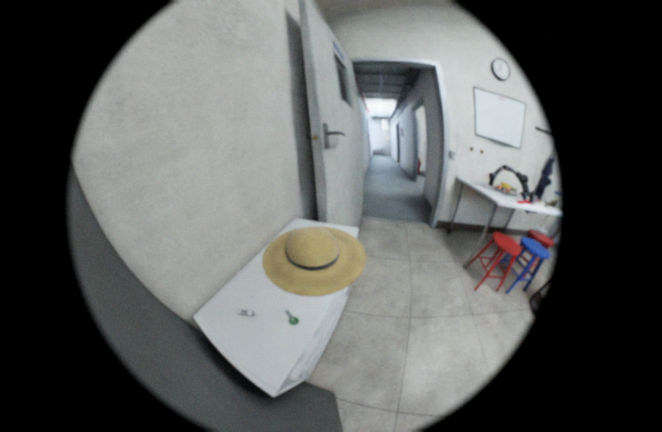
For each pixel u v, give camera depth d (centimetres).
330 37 47.6
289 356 16.8
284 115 54.9
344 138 84.5
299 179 74.7
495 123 42.9
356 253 46.5
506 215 63.3
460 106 63.8
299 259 41.3
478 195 88.5
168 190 19.4
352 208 122.7
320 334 34.2
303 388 20.5
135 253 10.7
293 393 14.3
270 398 8.6
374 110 659.5
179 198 22.5
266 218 54.9
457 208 104.8
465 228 111.3
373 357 39.6
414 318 54.3
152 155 13.8
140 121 8.8
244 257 44.7
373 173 418.5
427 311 54.4
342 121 78.8
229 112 30.6
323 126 57.3
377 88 328.0
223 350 14.9
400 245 126.8
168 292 16.5
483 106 44.7
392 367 30.0
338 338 56.9
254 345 18.3
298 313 28.2
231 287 34.5
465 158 86.2
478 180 83.3
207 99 22.1
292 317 26.9
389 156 933.2
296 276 39.7
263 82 37.8
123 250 8.2
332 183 74.5
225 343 16.8
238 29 15.9
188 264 24.2
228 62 21.3
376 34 62.5
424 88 131.7
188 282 23.1
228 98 28.2
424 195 229.8
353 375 31.8
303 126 71.0
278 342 20.1
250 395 7.1
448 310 46.0
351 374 32.6
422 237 128.9
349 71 88.3
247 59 26.4
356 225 152.4
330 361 42.4
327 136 61.3
